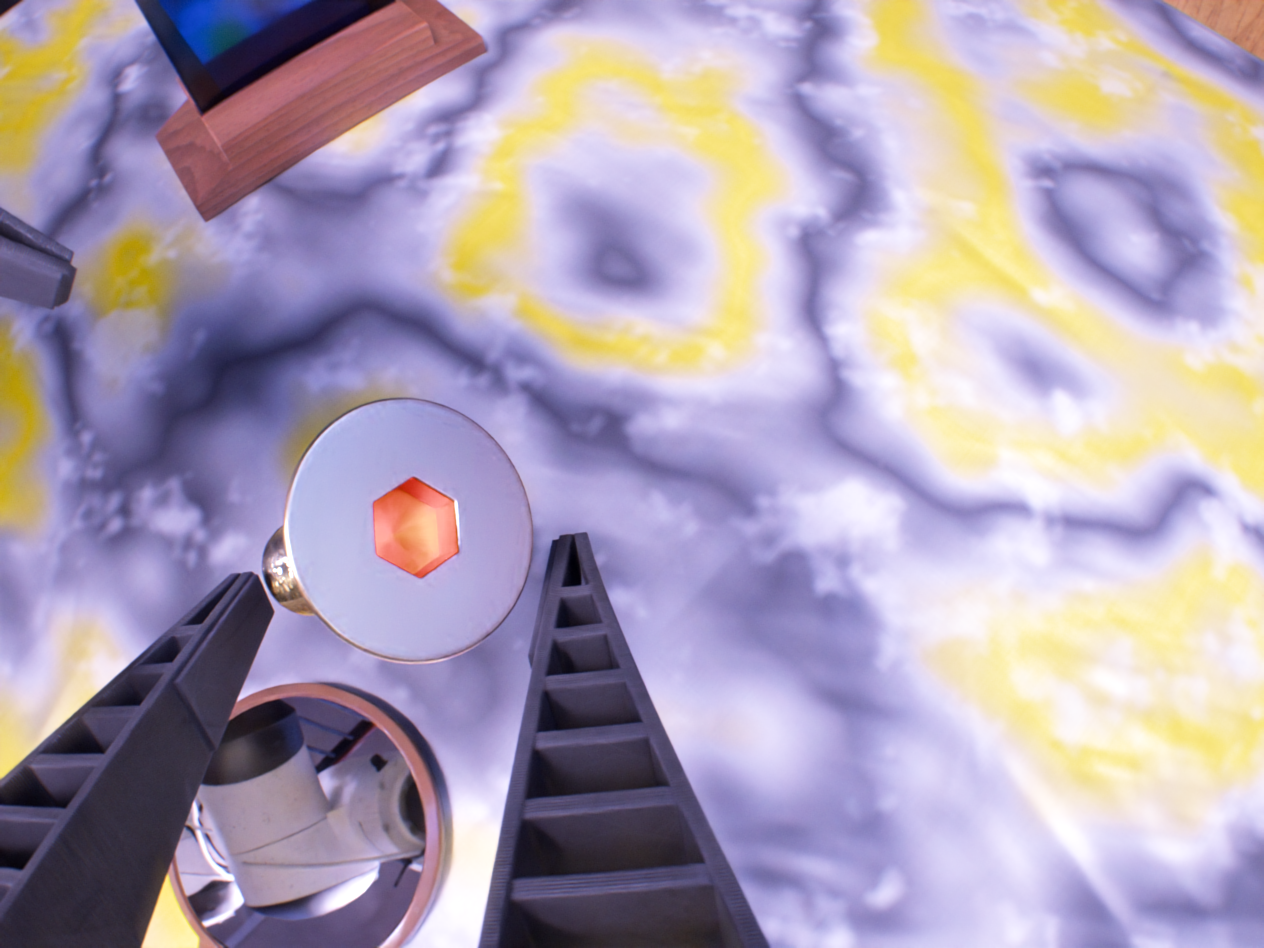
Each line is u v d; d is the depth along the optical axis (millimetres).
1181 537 327
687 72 456
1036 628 318
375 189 437
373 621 94
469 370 385
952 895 281
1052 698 306
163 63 513
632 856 77
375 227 425
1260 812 278
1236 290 375
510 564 106
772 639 325
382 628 95
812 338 378
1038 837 286
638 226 411
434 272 410
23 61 546
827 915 283
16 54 553
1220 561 321
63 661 341
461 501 104
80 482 378
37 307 430
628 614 334
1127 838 282
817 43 460
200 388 394
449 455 104
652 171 426
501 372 383
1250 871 270
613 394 374
